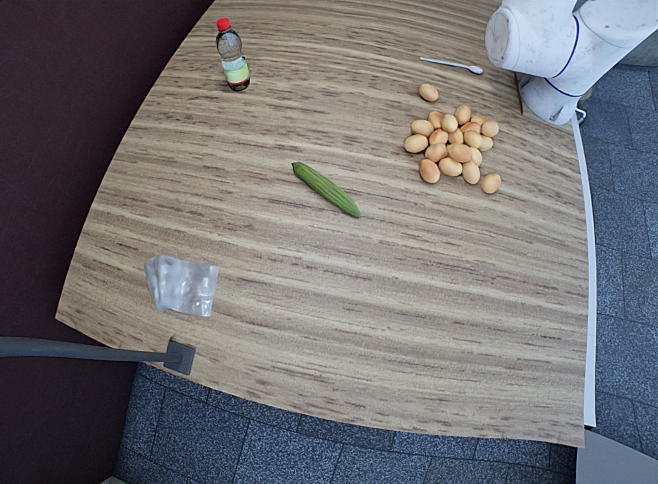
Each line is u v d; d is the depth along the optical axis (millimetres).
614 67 1920
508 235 716
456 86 865
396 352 646
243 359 651
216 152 809
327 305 682
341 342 657
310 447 1243
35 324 732
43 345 264
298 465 1215
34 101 597
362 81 871
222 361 651
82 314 685
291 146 806
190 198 771
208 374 642
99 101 814
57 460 866
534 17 567
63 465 894
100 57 748
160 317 682
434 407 604
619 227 1498
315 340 660
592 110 1784
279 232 736
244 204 760
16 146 584
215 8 1034
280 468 1211
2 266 610
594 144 1689
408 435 1241
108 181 800
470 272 692
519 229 720
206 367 647
